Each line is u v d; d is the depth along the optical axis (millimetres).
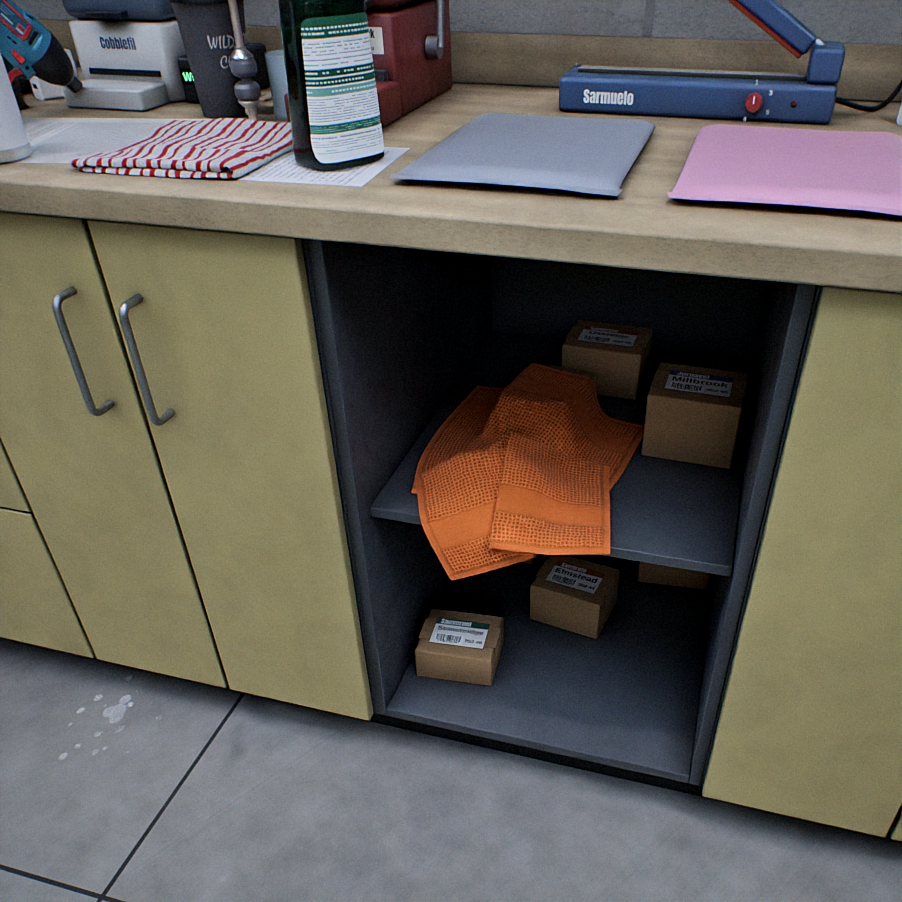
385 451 1160
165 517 1186
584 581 1466
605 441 1256
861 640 978
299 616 1235
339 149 908
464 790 1351
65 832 1297
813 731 1087
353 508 1102
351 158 921
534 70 1292
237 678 1375
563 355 1356
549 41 1262
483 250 804
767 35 1200
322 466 1047
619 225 768
